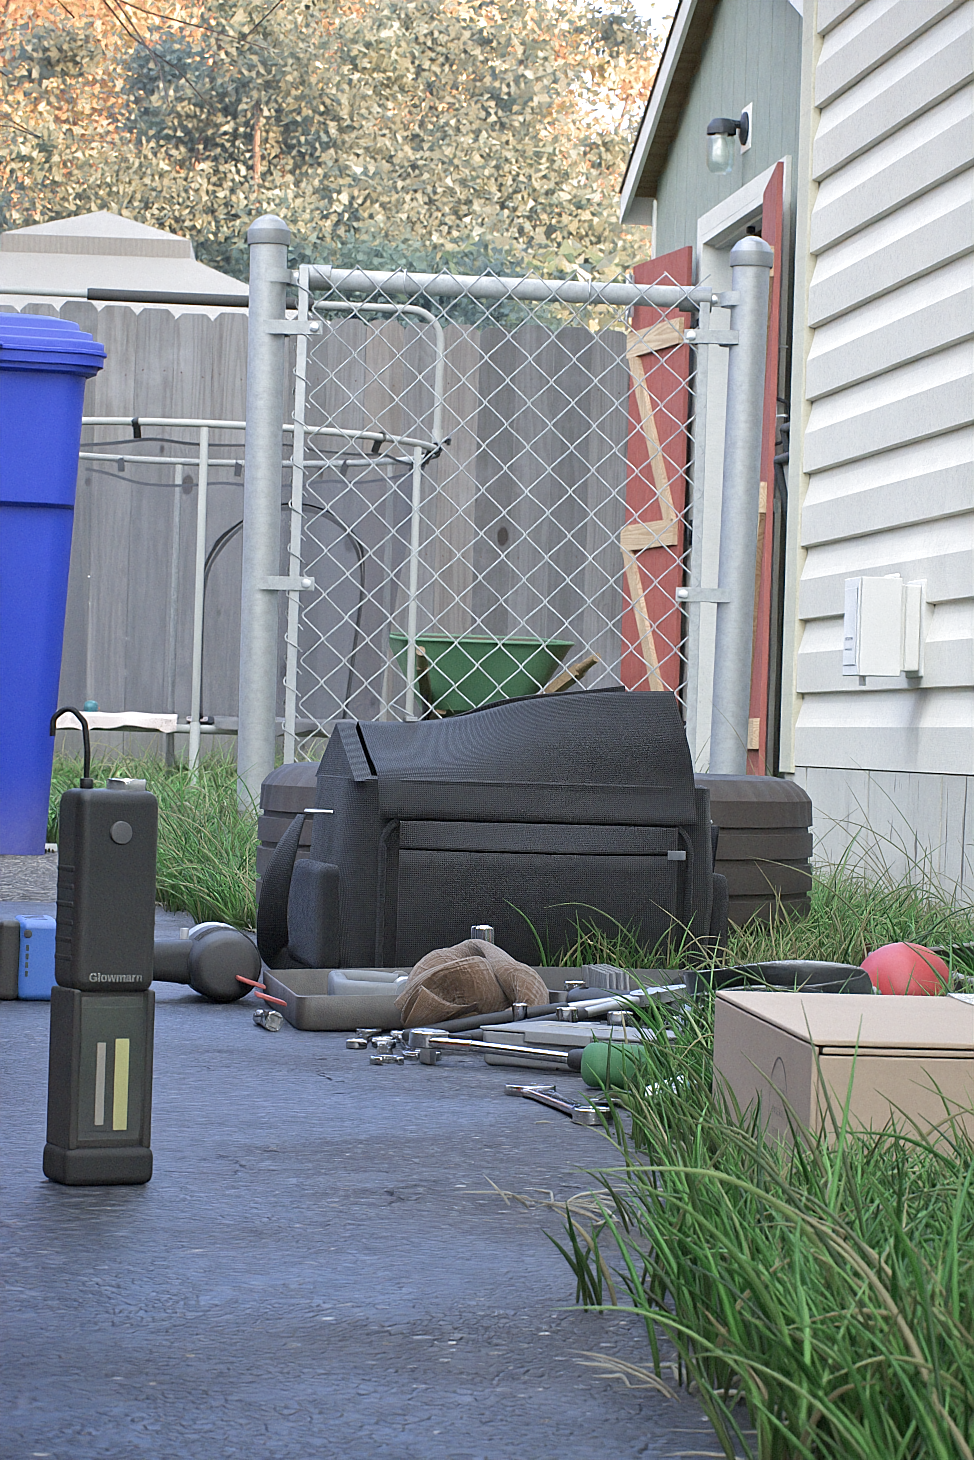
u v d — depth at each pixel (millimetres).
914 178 5019
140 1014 2052
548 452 13828
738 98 12173
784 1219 1629
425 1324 1593
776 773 11238
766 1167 1310
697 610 5843
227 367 13665
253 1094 2580
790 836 4013
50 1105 2055
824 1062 1975
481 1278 1734
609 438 13859
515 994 3058
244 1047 2962
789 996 2308
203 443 10344
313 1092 2608
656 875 3570
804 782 5595
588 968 3451
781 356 11294
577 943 3526
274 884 3616
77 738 13596
